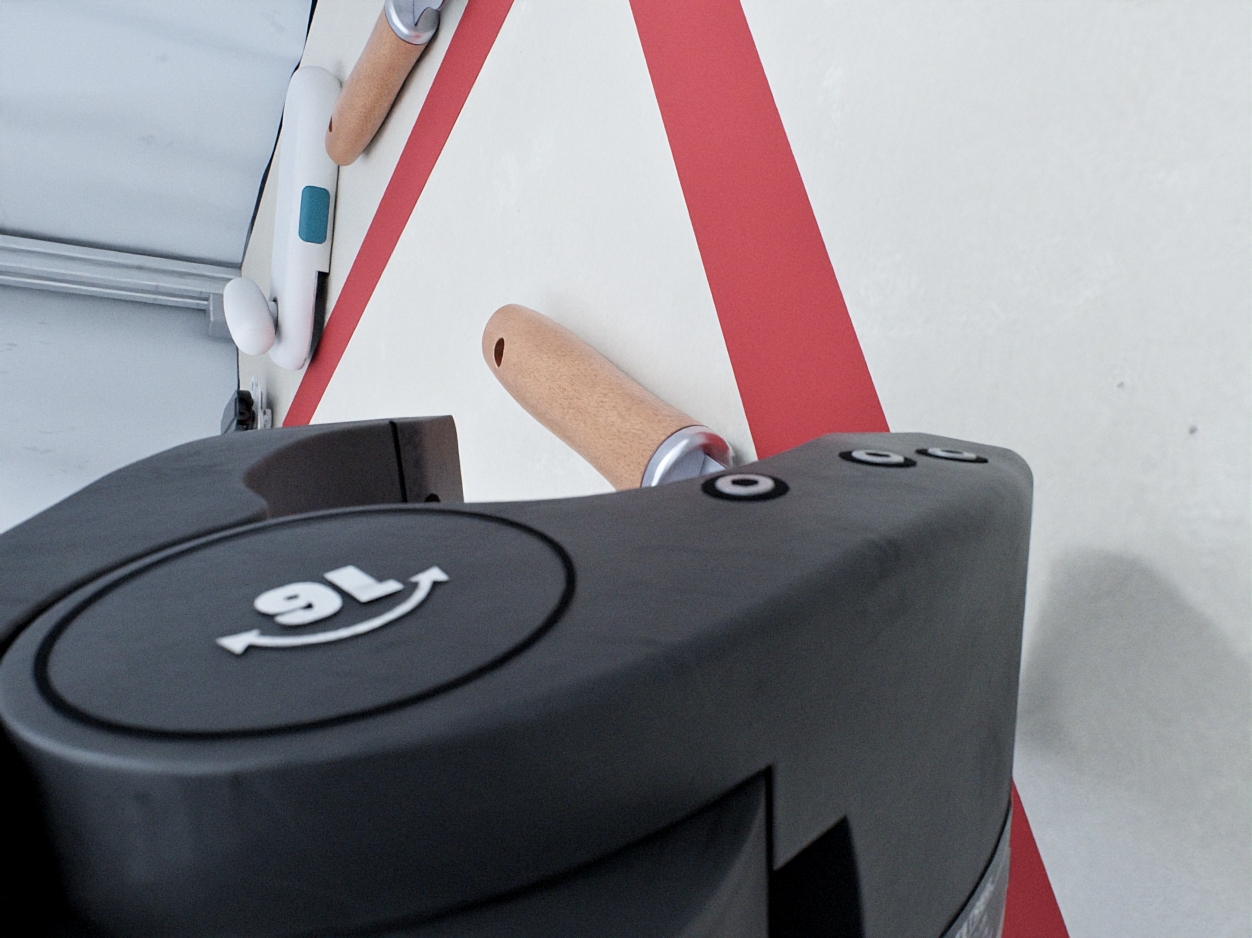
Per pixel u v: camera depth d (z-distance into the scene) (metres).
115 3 0.642
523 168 0.356
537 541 0.081
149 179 0.798
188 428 0.844
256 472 0.107
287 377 0.697
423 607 0.070
